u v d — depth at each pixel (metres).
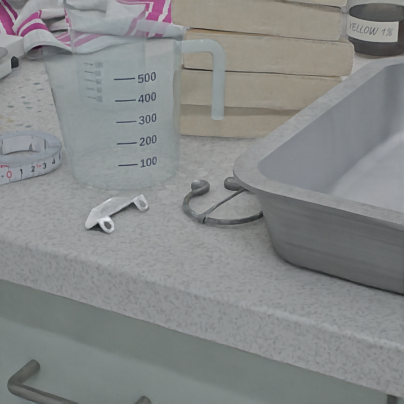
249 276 0.756
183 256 0.781
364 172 0.888
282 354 0.727
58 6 1.268
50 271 0.800
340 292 0.737
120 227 0.821
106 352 0.843
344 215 0.698
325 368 0.714
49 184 0.886
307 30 0.929
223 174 0.900
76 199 0.862
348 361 0.703
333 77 0.936
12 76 1.106
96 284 0.783
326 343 0.706
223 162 0.920
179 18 0.943
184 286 0.747
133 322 0.818
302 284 0.746
